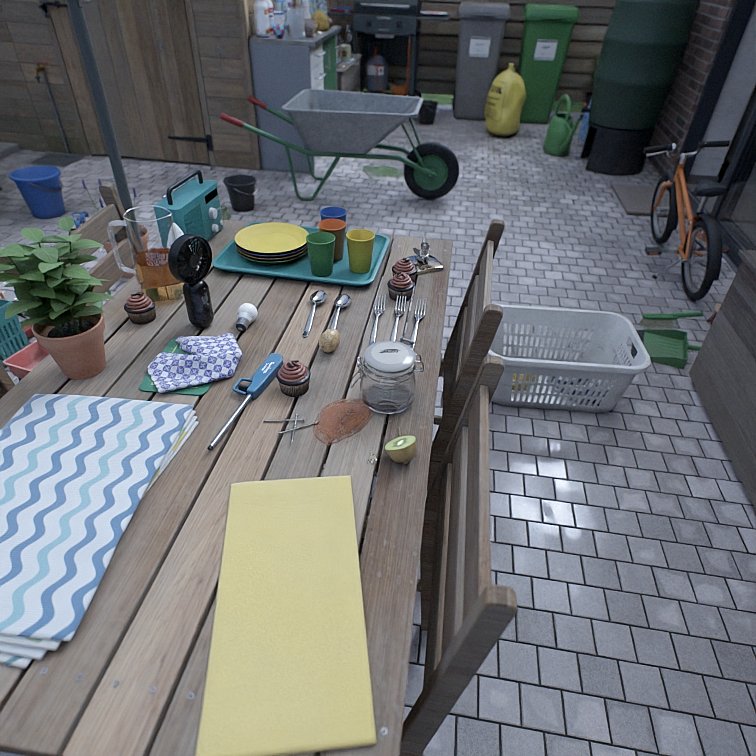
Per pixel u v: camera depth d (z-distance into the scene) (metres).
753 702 1.366
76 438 0.946
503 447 2.020
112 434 0.955
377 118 3.486
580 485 1.887
